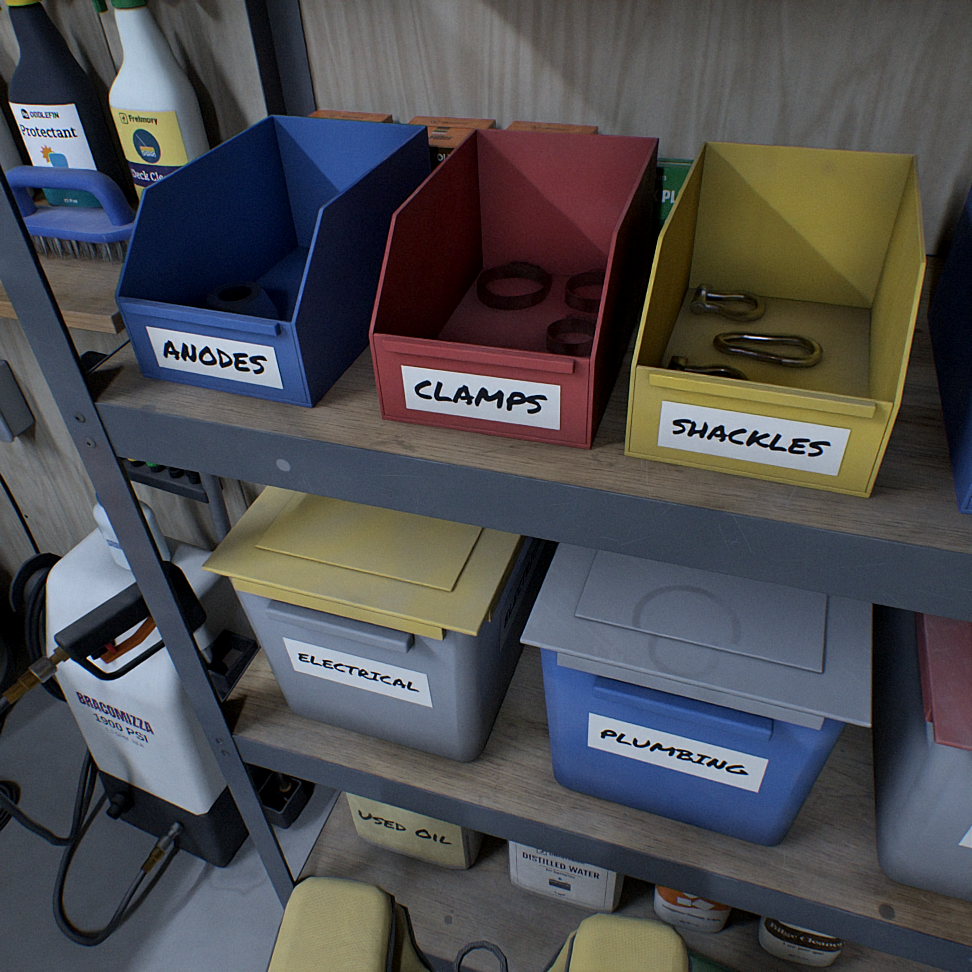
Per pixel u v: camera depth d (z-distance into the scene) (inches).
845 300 26.72
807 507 19.97
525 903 46.62
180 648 32.28
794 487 20.54
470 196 27.49
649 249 29.91
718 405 19.89
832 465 19.83
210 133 35.86
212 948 50.08
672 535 20.86
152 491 53.34
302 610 29.74
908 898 29.48
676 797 30.69
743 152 25.00
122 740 48.90
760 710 25.09
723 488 20.63
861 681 25.03
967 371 20.82
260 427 23.49
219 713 34.69
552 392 21.19
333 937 24.63
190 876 53.47
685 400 20.11
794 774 27.27
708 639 26.34
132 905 52.24
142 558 29.13
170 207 25.32
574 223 28.04
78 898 52.72
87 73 35.93
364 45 31.45
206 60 33.83
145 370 25.57
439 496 22.62
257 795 41.90
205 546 55.29
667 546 21.14
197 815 50.29
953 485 20.33
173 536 55.74
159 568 29.18
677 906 43.69
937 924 28.79
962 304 22.37
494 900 46.82
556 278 29.21
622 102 29.82
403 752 34.82
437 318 26.30
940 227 29.08
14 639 69.27
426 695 31.40
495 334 26.49
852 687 24.89
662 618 27.07
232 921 51.22
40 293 22.49
